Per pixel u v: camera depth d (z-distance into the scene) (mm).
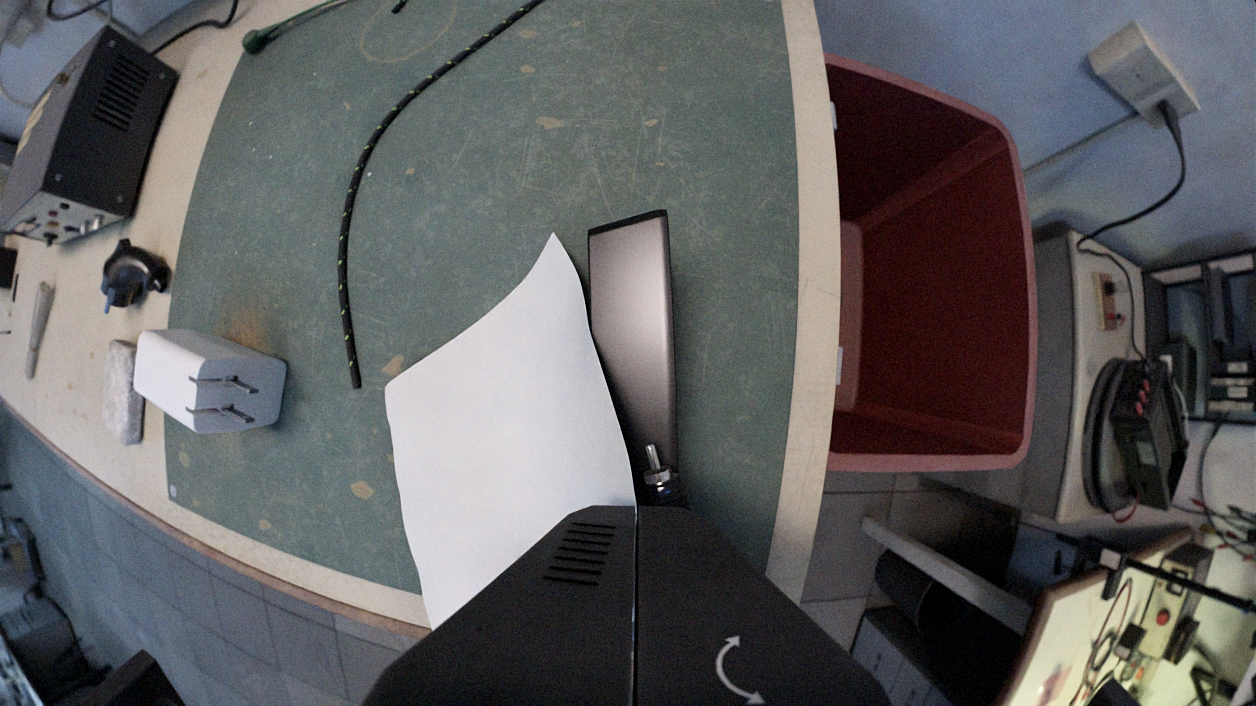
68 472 1180
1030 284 256
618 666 51
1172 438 332
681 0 205
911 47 322
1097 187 386
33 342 210
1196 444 356
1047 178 440
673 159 203
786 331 200
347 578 206
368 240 207
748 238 201
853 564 1073
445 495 181
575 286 167
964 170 328
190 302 210
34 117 115
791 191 201
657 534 87
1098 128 275
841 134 357
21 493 1221
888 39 324
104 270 174
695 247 202
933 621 855
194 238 212
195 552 1135
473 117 206
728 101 203
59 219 165
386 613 205
